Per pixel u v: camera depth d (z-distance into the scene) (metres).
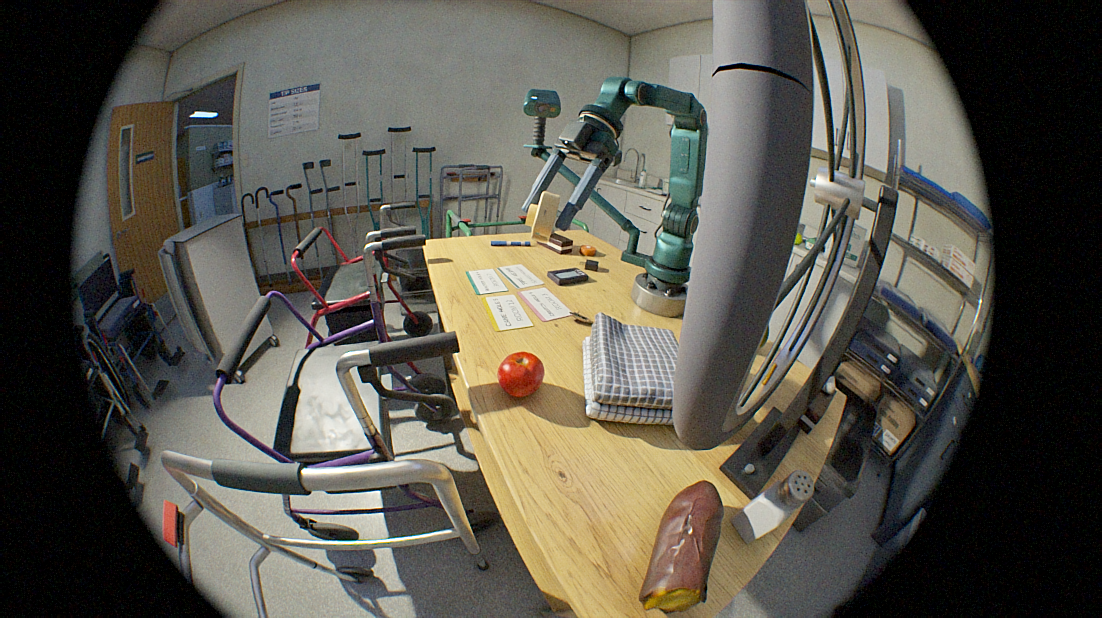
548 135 2.621
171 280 0.575
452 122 2.208
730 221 0.065
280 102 1.433
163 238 0.970
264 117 1.411
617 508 0.224
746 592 0.309
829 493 0.405
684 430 0.128
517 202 2.793
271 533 0.393
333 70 1.551
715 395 0.094
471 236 0.997
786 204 0.053
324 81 1.558
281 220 1.741
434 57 1.876
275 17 0.985
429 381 1.182
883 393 0.596
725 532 0.169
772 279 0.064
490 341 0.481
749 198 0.058
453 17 1.751
